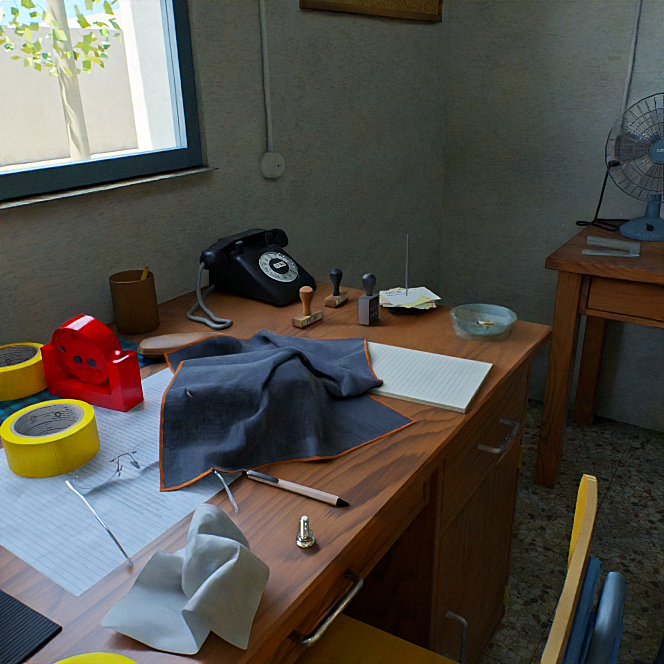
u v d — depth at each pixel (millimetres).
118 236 1199
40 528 659
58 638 530
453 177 2318
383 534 776
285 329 1154
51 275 1100
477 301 2426
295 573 592
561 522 1769
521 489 1911
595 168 2035
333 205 1777
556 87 2022
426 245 2332
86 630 537
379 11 1745
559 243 2178
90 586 582
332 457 762
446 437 804
